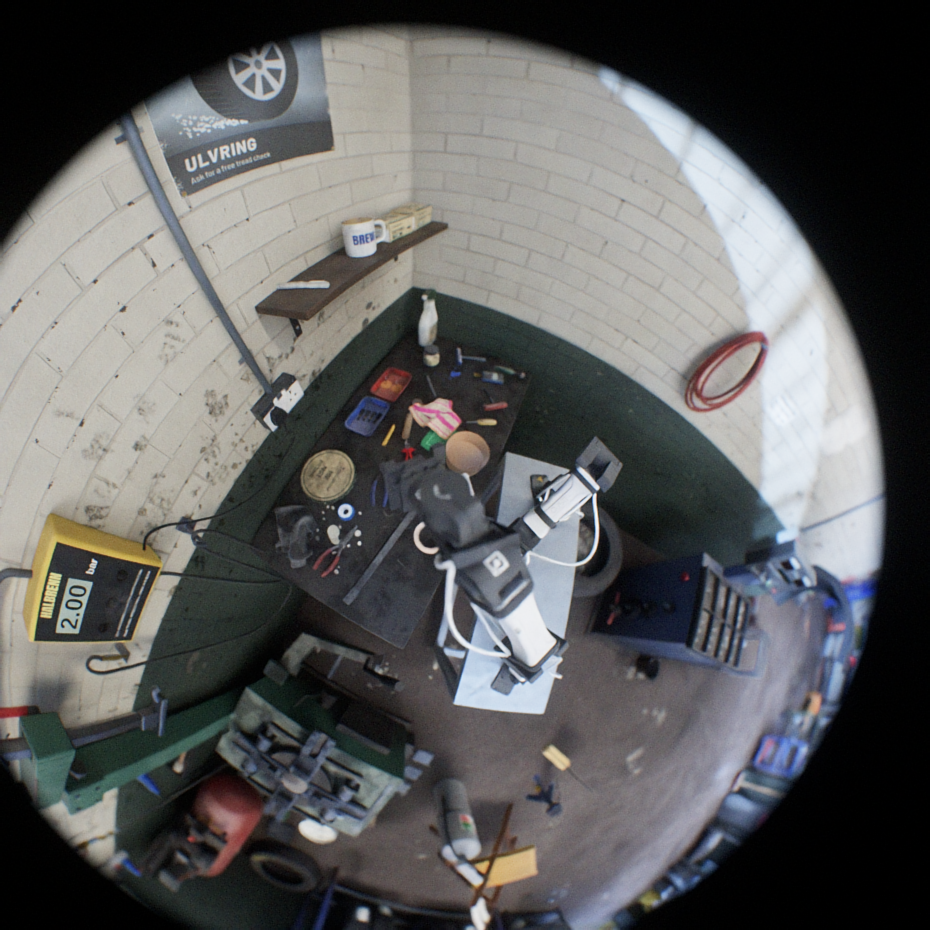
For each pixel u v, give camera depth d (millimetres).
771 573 449
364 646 1542
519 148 298
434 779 1211
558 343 896
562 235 509
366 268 483
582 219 424
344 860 891
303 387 772
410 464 376
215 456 580
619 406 958
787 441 374
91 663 311
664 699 1229
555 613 754
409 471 375
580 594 1320
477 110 214
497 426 978
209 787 763
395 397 993
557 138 218
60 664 218
